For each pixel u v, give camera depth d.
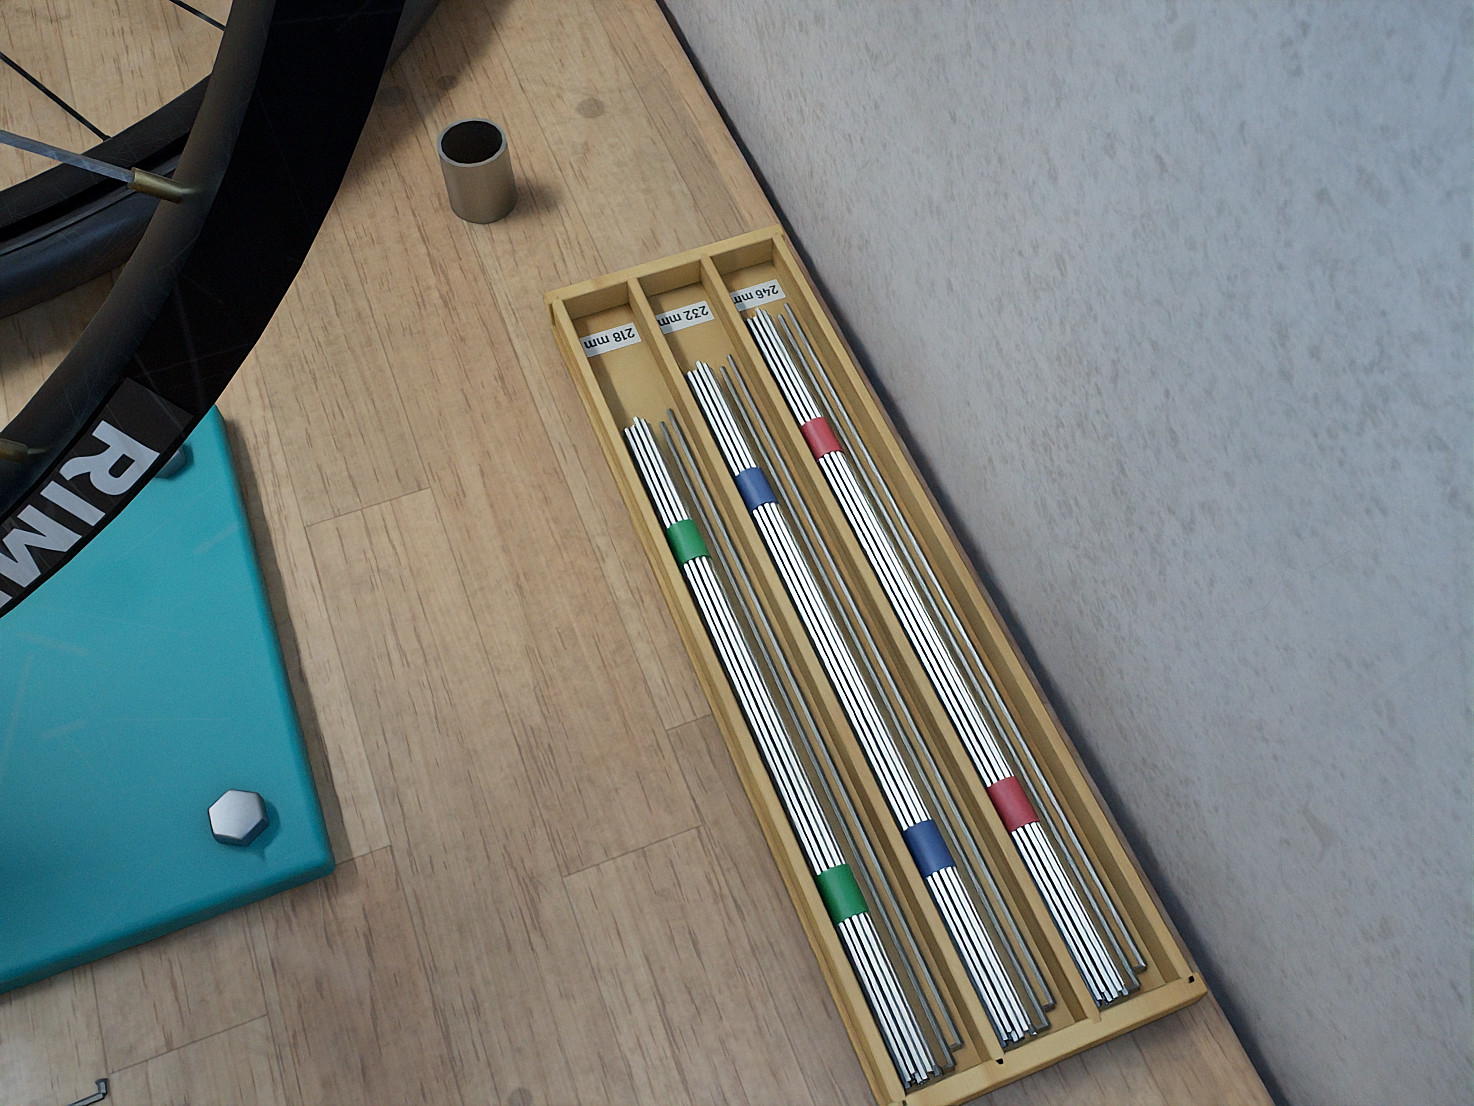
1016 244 0.356
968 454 0.434
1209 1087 0.351
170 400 0.256
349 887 0.379
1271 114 0.245
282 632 0.420
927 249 0.413
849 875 0.366
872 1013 0.356
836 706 0.388
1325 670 0.285
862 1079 0.353
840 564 0.426
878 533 0.421
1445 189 0.212
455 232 0.505
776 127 0.511
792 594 0.412
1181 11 0.260
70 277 0.463
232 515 0.428
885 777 0.382
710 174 0.519
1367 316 0.238
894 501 0.435
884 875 0.373
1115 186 0.302
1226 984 0.380
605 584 0.428
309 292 0.490
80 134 0.532
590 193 0.515
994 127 0.347
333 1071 0.354
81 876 0.369
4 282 0.452
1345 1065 0.331
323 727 0.404
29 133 0.533
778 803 0.373
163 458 0.267
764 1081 0.352
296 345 0.478
